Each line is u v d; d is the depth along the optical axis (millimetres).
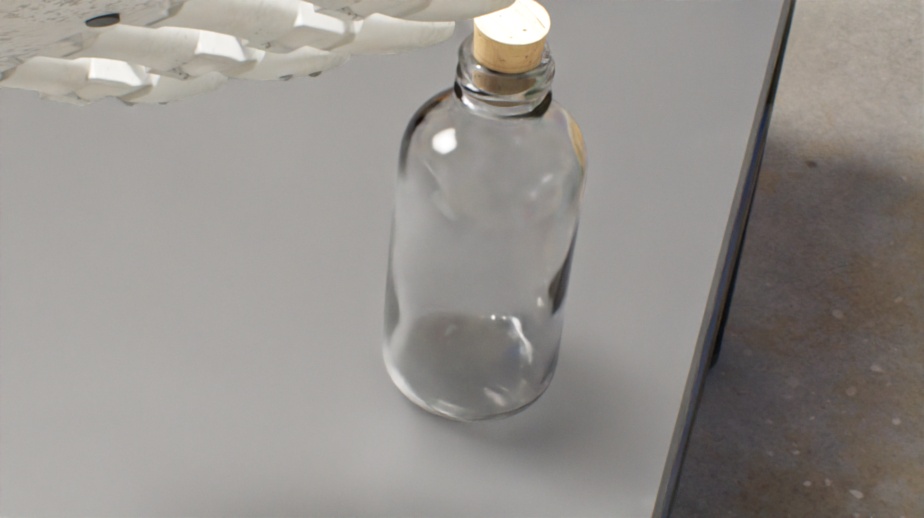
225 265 637
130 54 482
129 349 615
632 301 640
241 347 619
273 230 646
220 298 629
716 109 691
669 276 647
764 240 1728
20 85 491
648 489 598
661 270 648
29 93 674
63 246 637
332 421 605
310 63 518
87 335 617
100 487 586
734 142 683
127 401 604
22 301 623
